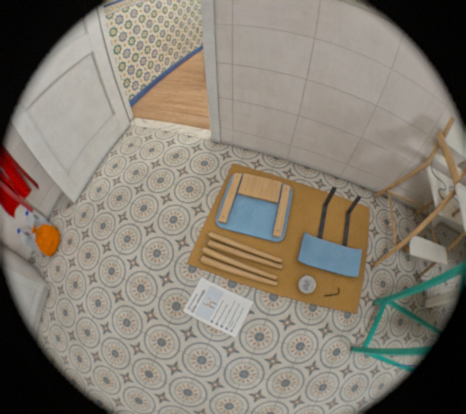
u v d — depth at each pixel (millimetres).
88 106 1168
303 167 1480
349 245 1187
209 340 944
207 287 1085
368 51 655
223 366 872
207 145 1575
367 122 990
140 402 708
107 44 1047
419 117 771
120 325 947
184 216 1289
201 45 2586
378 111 898
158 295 1053
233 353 911
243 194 1321
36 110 731
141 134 1660
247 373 852
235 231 1226
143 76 1847
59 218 1262
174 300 1045
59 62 720
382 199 1359
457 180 508
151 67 1890
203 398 767
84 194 1368
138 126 1717
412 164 1035
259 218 1260
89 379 723
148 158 1520
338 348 892
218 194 1356
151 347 903
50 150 957
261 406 741
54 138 966
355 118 1009
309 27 687
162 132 1661
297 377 826
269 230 1223
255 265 1141
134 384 770
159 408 704
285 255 1167
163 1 1405
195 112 1784
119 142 1625
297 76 949
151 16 1422
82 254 1140
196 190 1379
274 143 1417
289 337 948
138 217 1282
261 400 763
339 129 1121
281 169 1467
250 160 1503
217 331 970
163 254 1170
